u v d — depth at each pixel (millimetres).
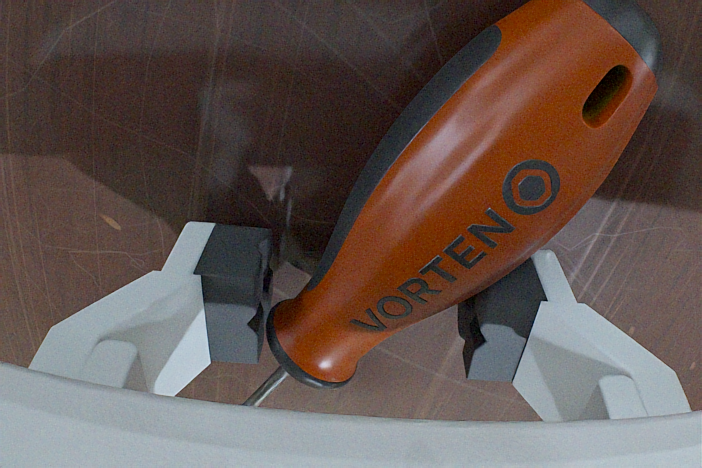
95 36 79
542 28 61
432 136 67
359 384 127
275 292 110
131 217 100
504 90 62
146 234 103
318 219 99
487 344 87
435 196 67
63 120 88
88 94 85
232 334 87
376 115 87
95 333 65
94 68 82
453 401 130
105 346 64
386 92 85
